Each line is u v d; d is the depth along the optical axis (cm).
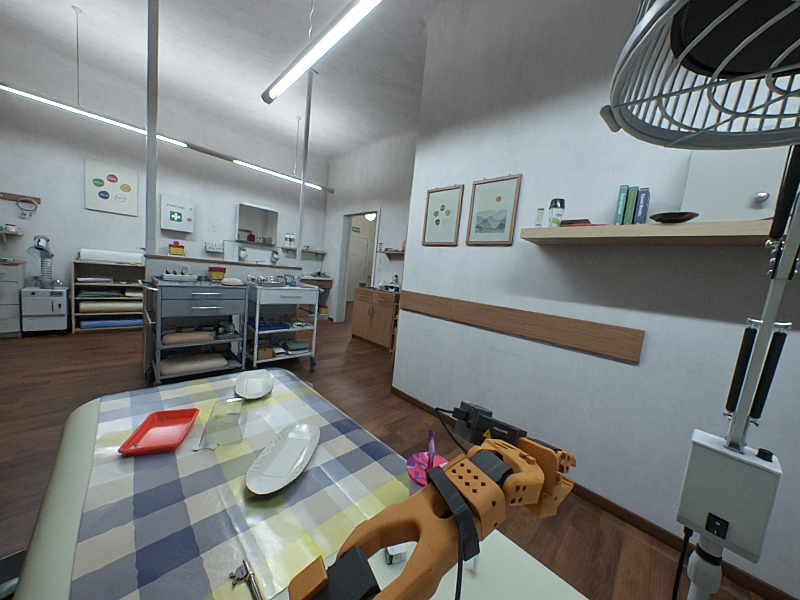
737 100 21.6
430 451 51.6
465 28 200.9
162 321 234.5
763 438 108.0
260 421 77.3
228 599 36.7
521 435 31.5
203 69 309.3
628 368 136.6
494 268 185.4
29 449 143.7
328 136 440.3
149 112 212.1
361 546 20.6
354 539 20.7
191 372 213.3
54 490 51.6
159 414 73.0
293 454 64.5
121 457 59.1
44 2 241.9
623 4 137.9
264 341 285.2
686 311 122.6
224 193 439.9
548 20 162.0
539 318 163.9
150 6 204.7
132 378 230.9
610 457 141.6
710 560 50.3
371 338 398.8
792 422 103.3
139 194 372.1
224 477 56.6
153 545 42.4
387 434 189.0
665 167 127.3
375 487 58.1
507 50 179.2
